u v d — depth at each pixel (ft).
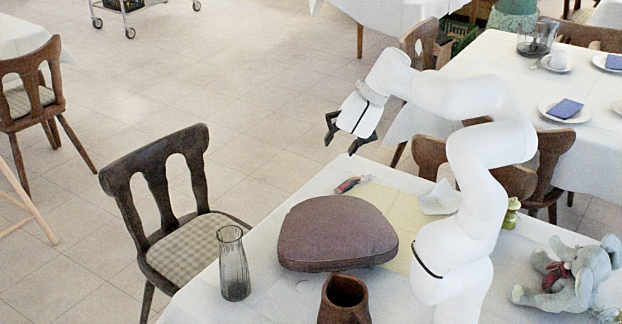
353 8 12.343
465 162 3.398
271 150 11.658
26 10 18.614
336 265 5.179
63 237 9.591
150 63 15.159
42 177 11.007
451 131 8.209
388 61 4.471
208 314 4.995
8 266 9.052
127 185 6.735
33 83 9.519
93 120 12.755
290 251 5.192
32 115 9.790
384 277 5.322
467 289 3.931
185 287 5.262
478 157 3.402
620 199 7.224
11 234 9.673
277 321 4.924
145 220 9.919
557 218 9.796
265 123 12.539
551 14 17.654
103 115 12.932
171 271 6.694
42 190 10.668
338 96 13.506
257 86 13.987
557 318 4.899
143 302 7.551
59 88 10.078
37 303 8.417
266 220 6.013
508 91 3.668
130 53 15.706
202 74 14.574
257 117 12.758
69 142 12.021
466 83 3.651
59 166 11.302
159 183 7.137
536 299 4.821
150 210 10.140
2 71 9.044
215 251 6.937
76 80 14.398
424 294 3.879
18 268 9.012
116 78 14.458
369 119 4.935
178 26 17.284
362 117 4.891
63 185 10.786
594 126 7.449
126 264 9.048
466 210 3.604
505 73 8.756
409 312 4.978
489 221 3.564
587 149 7.213
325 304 4.353
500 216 3.566
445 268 3.680
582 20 12.921
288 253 5.196
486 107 3.694
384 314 4.966
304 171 11.040
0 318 8.197
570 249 4.797
